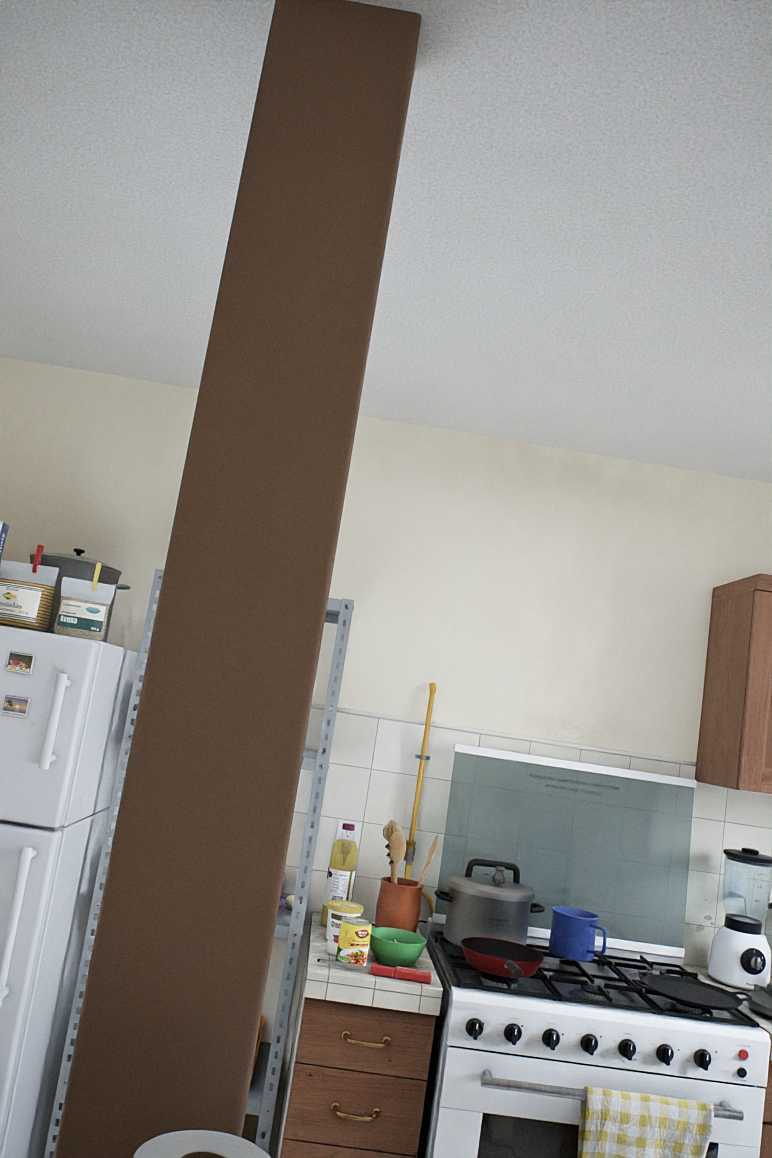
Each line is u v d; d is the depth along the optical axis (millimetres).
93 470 2809
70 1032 2190
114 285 2194
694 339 2012
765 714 2502
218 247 1926
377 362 2428
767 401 2286
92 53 1372
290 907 2438
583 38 1197
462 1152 1985
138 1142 971
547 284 1870
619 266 1756
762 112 1281
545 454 2902
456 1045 2019
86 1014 988
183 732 1040
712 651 2791
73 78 1438
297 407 1106
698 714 2804
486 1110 2001
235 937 1009
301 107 1167
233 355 1111
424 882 2681
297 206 1145
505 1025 2031
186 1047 989
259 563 1074
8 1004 1940
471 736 2753
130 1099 977
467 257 1811
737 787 2481
